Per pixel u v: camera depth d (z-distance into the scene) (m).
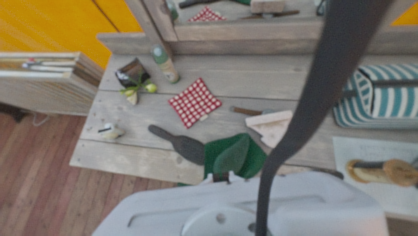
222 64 0.534
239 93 0.489
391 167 0.285
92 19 0.626
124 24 0.632
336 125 0.417
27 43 0.843
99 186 1.329
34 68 0.671
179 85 0.533
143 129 0.499
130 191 1.276
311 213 0.078
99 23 0.642
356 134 0.402
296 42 0.455
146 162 0.461
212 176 0.188
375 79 0.311
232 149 0.312
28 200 1.383
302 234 0.076
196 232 0.089
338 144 0.400
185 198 0.129
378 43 0.423
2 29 0.757
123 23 0.627
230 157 0.270
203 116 0.476
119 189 1.295
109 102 0.554
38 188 1.407
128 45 0.562
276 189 0.121
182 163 0.444
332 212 0.077
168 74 0.480
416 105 0.294
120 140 0.498
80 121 1.580
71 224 1.260
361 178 0.351
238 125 0.456
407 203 0.342
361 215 0.075
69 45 0.808
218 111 0.480
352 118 0.358
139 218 0.116
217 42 0.494
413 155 0.369
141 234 0.094
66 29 0.697
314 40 0.440
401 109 0.299
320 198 0.106
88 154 0.498
